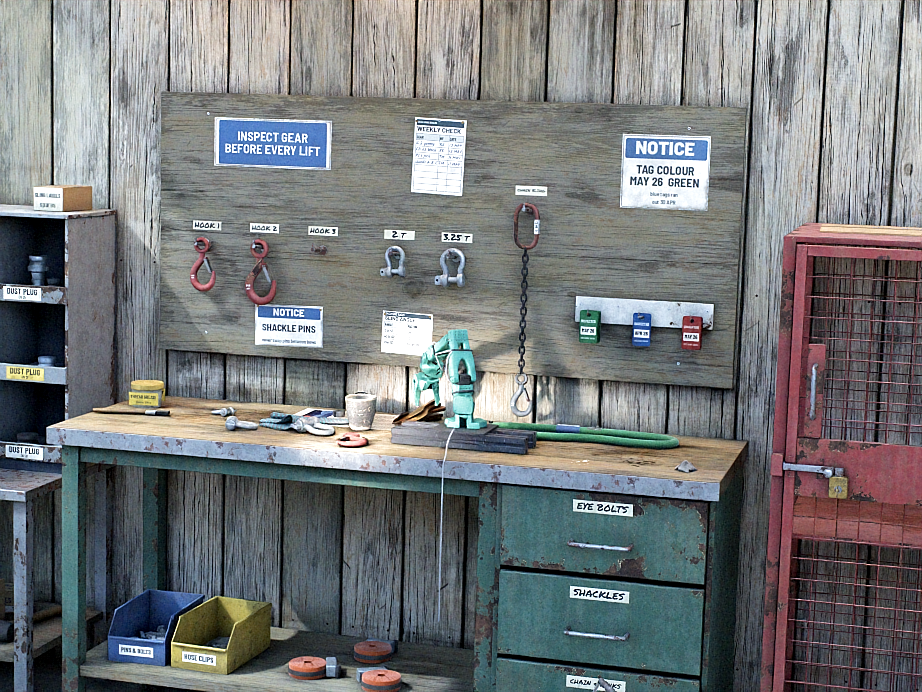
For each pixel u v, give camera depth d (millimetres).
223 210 5180
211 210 5190
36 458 5114
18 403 5318
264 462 4656
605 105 4837
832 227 4480
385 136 5018
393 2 5000
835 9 4676
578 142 4870
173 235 5232
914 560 4793
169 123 5193
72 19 5274
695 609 4349
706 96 4795
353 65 5056
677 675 4945
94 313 5197
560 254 4922
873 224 4716
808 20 4698
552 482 4393
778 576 4293
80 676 4888
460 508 5128
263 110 5109
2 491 4892
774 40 4728
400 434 4652
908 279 4708
